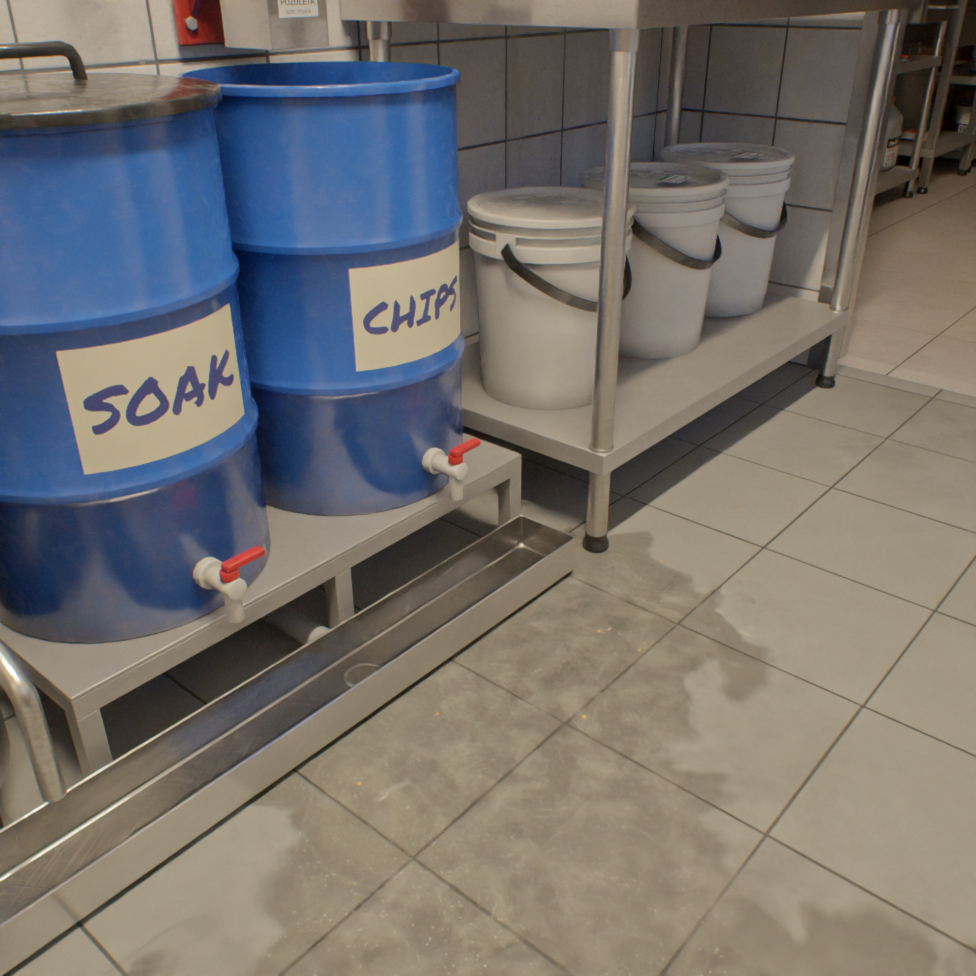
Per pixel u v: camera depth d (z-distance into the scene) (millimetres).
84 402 1053
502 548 1678
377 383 1384
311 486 1457
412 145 1273
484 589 1593
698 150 2288
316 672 1399
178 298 1069
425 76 1473
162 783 1214
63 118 918
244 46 1361
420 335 1399
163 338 1074
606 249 1464
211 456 1174
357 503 1471
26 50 1046
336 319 1330
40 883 1081
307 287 1306
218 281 1126
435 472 1502
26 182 939
